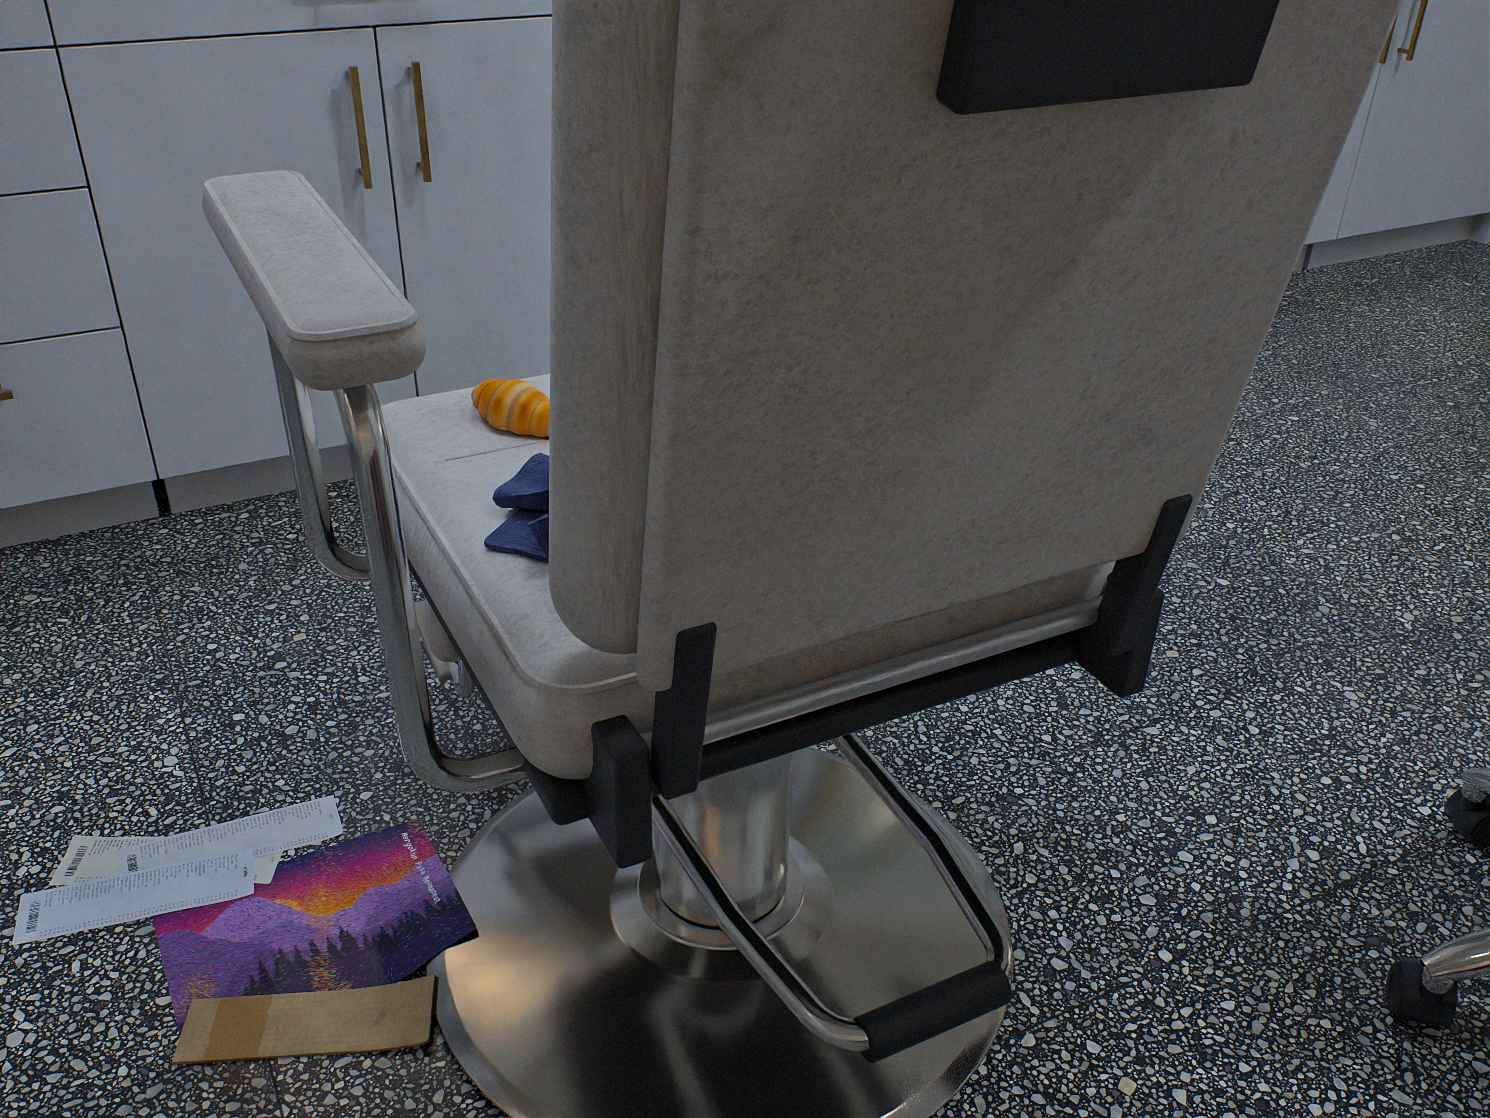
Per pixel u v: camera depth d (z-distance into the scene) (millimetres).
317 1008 1220
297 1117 1126
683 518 654
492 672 840
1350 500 2120
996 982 950
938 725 1603
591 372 619
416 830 1428
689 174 535
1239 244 717
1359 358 2636
